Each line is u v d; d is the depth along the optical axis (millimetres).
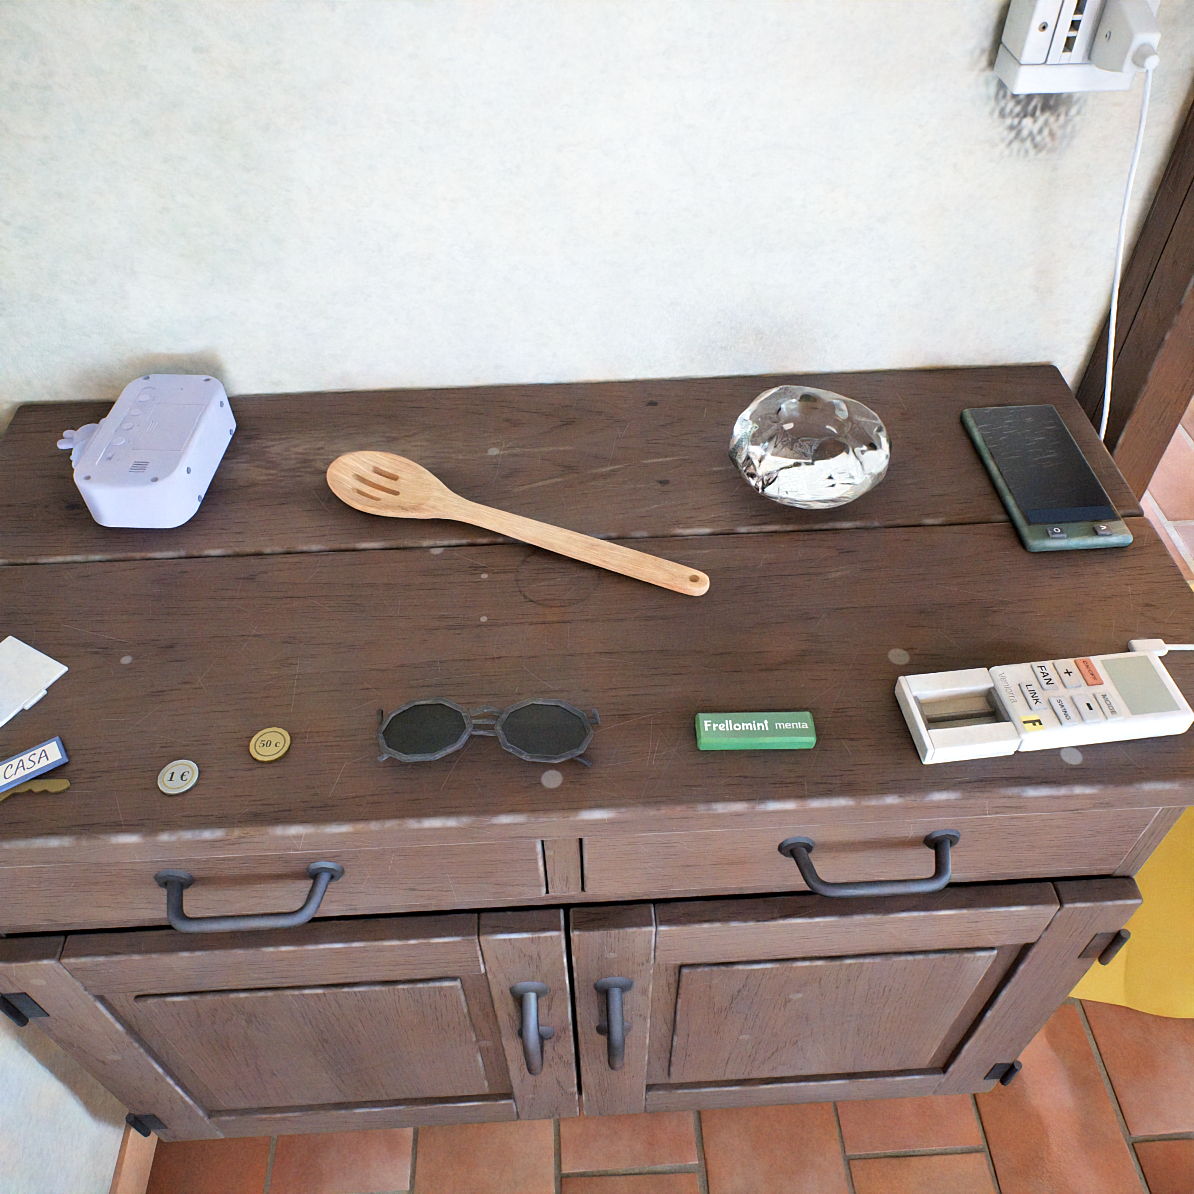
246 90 687
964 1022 936
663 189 753
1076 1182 1099
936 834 694
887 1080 1016
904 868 731
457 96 697
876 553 725
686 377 875
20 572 720
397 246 774
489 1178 1106
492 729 625
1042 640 670
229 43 666
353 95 693
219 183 732
